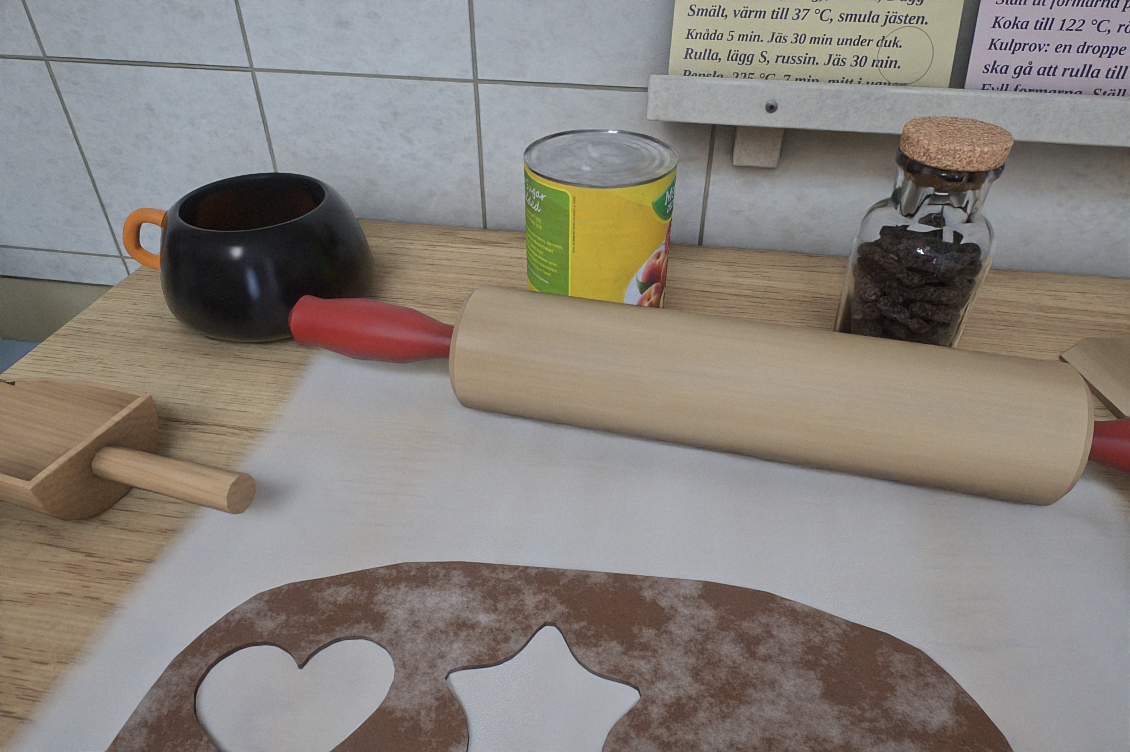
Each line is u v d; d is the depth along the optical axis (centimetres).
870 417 30.0
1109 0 38.2
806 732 23.9
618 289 37.5
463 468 34.0
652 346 32.0
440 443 35.3
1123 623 27.5
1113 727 24.4
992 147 32.1
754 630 26.9
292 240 39.5
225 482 28.6
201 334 42.7
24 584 28.8
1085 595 28.5
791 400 30.6
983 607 28.1
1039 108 38.7
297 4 47.1
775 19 40.7
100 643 26.8
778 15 40.6
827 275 48.3
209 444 35.2
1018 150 45.0
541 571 29.0
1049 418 28.8
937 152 32.6
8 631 27.2
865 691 25.1
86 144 55.5
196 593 28.5
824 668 25.7
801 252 51.1
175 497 29.7
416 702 24.7
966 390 29.6
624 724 24.1
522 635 26.7
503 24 45.7
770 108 40.7
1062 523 31.4
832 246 50.5
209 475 29.0
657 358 31.8
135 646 26.6
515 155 50.5
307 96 50.5
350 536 30.8
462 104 49.0
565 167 36.0
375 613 27.5
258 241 38.8
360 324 36.1
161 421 36.5
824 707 24.6
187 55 50.2
